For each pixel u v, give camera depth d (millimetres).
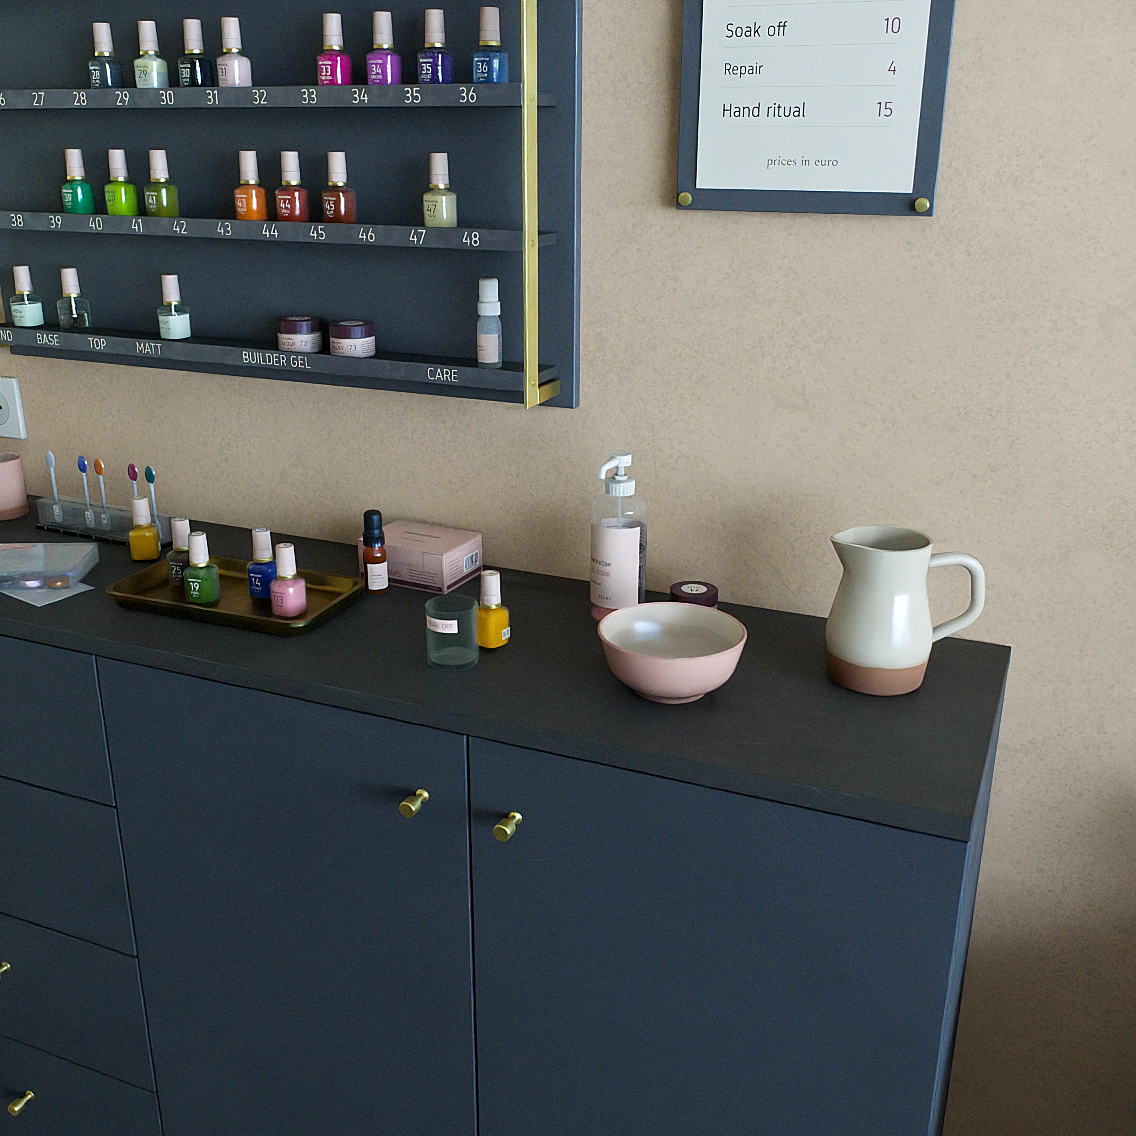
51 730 1269
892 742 991
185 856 1247
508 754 1037
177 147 1370
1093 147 1021
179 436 1523
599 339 1255
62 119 1422
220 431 1494
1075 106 1017
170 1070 1372
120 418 1554
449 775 1071
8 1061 1501
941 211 1084
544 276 1240
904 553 1026
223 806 1200
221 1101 1352
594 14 1153
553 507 1339
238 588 1309
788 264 1153
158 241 1422
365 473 1427
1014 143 1044
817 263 1142
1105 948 1241
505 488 1356
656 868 1012
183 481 1544
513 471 1345
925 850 908
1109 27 989
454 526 1400
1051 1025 1293
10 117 1452
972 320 1102
